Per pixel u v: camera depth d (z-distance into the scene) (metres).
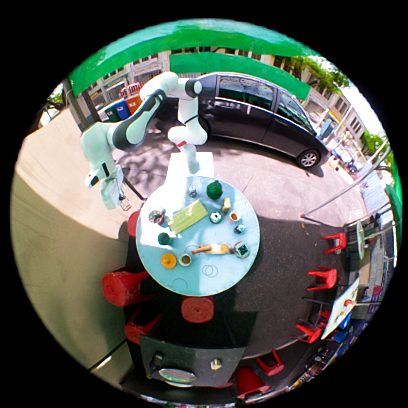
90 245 0.638
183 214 0.692
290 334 0.797
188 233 0.662
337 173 2.373
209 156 0.993
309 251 1.343
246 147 2.046
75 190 0.447
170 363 0.287
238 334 0.917
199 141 0.598
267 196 1.641
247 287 1.184
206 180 0.796
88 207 0.613
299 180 1.850
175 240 0.644
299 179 1.861
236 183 1.689
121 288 0.587
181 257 0.576
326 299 0.955
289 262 1.291
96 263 0.678
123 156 1.882
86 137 0.137
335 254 1.241
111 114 2.187
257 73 1.338
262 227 1.464
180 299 1.107
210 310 0.729
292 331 0.820
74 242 0.459
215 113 1.335
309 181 1.886
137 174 1.697
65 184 0.340
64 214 0.363
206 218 0.699
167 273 0.575
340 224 1.555
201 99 1.133
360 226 0.756
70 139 0.253
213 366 0.265
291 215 1.551
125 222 1.195
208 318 0.697
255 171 1.808
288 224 1.495
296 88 1.260
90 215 0.646
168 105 1.222
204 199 0.743
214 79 0.840
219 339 0.889
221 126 1.566
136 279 0.772
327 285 0.755
